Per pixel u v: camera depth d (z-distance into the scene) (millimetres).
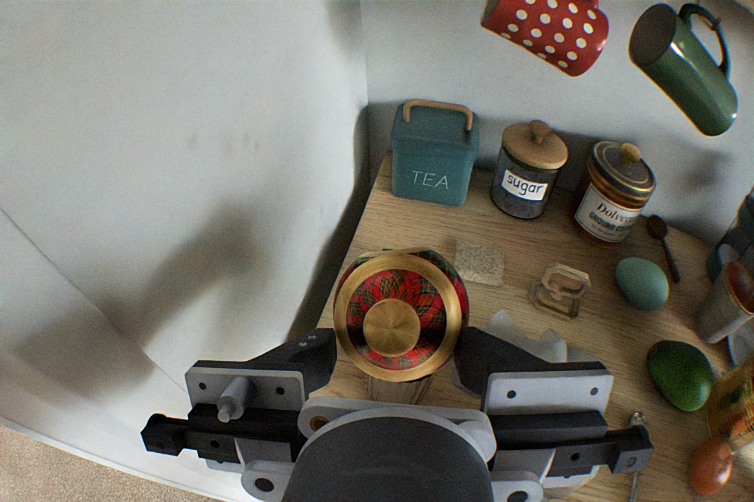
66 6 114
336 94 397
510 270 414
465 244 439
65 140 139
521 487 83
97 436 188
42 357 139
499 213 460
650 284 301
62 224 151
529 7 190
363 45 442
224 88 221
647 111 290
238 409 120
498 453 98
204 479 324
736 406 190
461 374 160
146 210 195
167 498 1199
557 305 368
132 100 163
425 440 79
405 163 455
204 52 194
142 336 220
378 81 482
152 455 240
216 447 133
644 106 289
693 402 231
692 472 214
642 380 301
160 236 211
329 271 549
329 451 86
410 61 433
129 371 191
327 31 331
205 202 240
